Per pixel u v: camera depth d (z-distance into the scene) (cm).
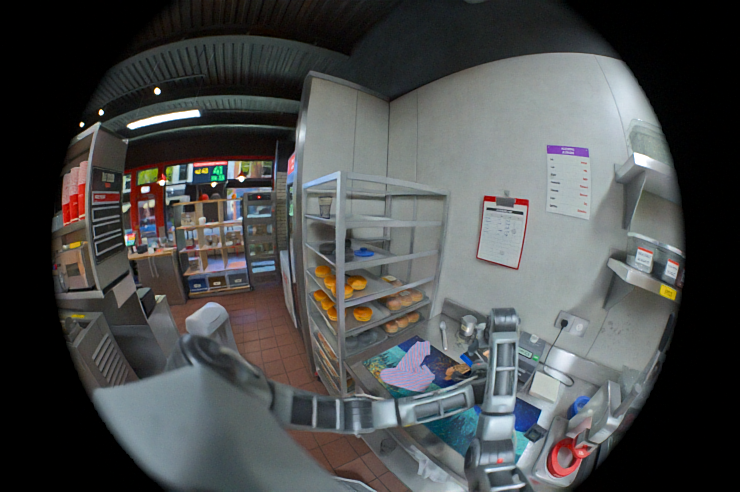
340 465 62.8
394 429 78.0
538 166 53.1
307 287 112.3
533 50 29.0
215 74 143.9
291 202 164.7
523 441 21.2
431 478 41.9
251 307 237.0
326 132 103.6
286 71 201.5
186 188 375.3
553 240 52.5
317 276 101.7
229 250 498.2
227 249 493.4
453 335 82.1
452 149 88.7
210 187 424.8
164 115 90.1
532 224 60.3
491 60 51.0
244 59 141.1
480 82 62.3
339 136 109.2
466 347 72.3
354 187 124.9
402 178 124.7
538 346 47.9
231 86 193.1
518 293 67.4
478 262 85.3
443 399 30.3
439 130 92.8
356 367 63.3
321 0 69.2
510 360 26.6
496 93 58.0
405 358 67.7
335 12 90.3
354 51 152.9
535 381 41.2
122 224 36.5
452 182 92.8
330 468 59.5
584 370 30.7
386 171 137.1
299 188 103.7
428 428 36.5
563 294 48.5
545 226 55.2
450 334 83.0
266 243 297.9
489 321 34.0
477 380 30.9
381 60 119.4
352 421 26.8
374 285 95.9
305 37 125.2
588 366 29.5
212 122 282.6
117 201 30.0
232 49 107.9
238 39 83.4
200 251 222.4
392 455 61.0
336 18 102.4
